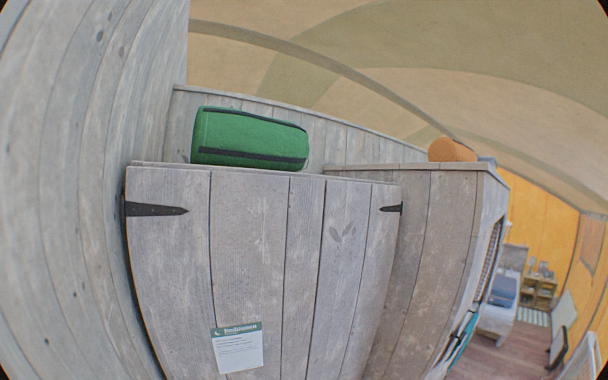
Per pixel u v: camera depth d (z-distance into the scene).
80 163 0.169
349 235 0.630
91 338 0.123
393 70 1.105
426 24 0.476
